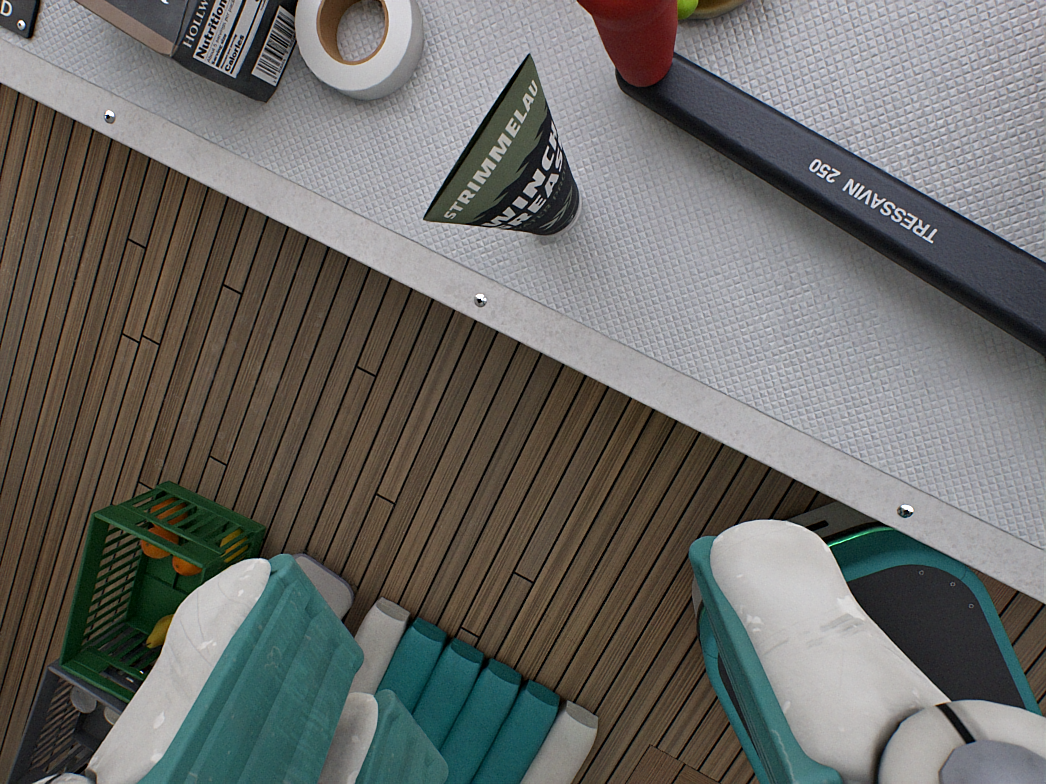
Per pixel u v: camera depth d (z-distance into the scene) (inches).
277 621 2.44
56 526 59.81
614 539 49.22
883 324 12.41
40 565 61.06
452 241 13.79
